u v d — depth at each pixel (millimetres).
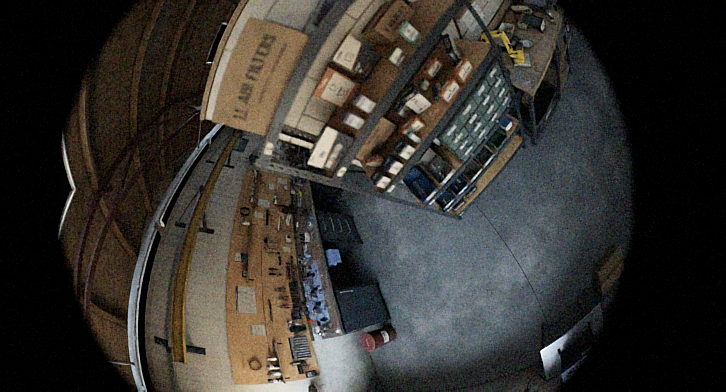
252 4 415
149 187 1752
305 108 966
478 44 507
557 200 772
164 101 1498
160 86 1268
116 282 520
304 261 2729
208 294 1679
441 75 735
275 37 385
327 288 1994
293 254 2967
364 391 1523
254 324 1739
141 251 665
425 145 814
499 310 1005
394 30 558
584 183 494
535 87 480
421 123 791
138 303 412
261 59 424
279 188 4042
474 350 1006
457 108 688
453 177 1082
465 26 653
